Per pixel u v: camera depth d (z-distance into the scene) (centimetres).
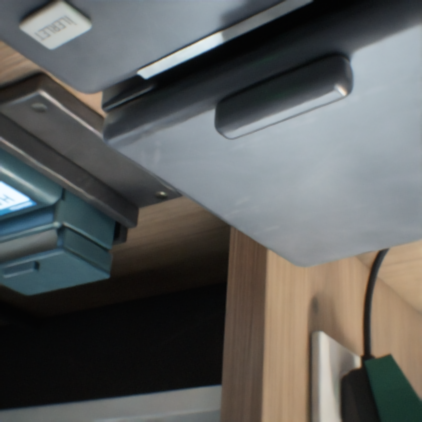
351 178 26.9
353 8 20.9
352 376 8.1
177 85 24.5
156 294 73.7
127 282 71.6
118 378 72.4
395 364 7.9
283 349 50.1
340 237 30.9
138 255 66.2
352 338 59.4
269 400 47.3
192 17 22.1
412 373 68.4
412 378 68.1
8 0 21.9
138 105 25.3
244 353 48.8
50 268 51.8
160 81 25.6
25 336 81.9
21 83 45.1
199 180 27.7
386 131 24.3
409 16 20.0
